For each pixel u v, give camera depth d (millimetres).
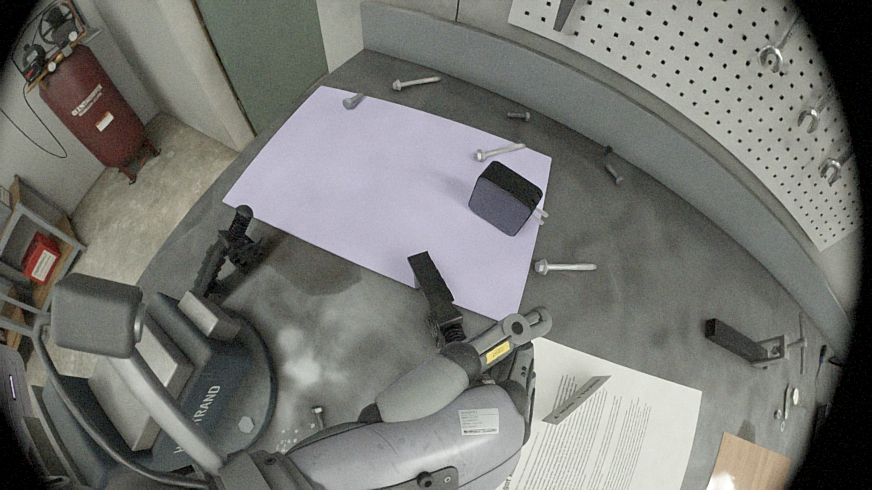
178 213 1336
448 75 481
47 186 1021
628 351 288
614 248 347
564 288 320
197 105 1253
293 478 70
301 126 407
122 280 1143
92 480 76
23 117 666
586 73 360
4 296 599
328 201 352
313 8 1405
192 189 1406
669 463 221
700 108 277
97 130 1007
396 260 323
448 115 432
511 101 459
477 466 92
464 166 385
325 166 375
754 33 149
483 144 405
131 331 52
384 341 288
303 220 339
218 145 1550
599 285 323
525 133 426
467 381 115
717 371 269
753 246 345
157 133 1611
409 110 428
